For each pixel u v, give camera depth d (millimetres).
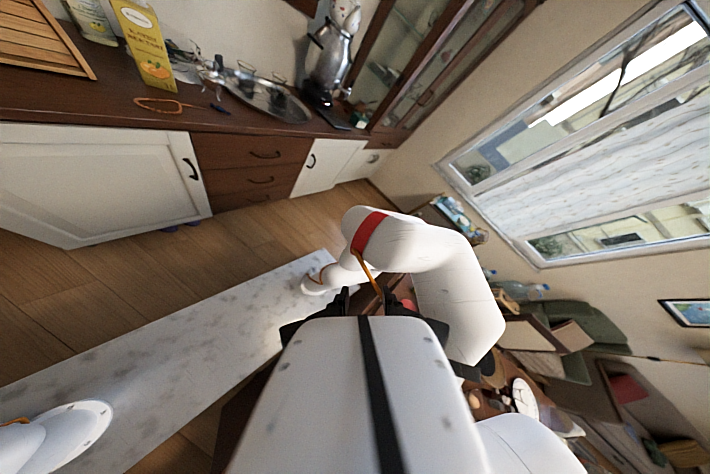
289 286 674
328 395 73
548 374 1800
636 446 1824
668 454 1988
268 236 1293
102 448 341
